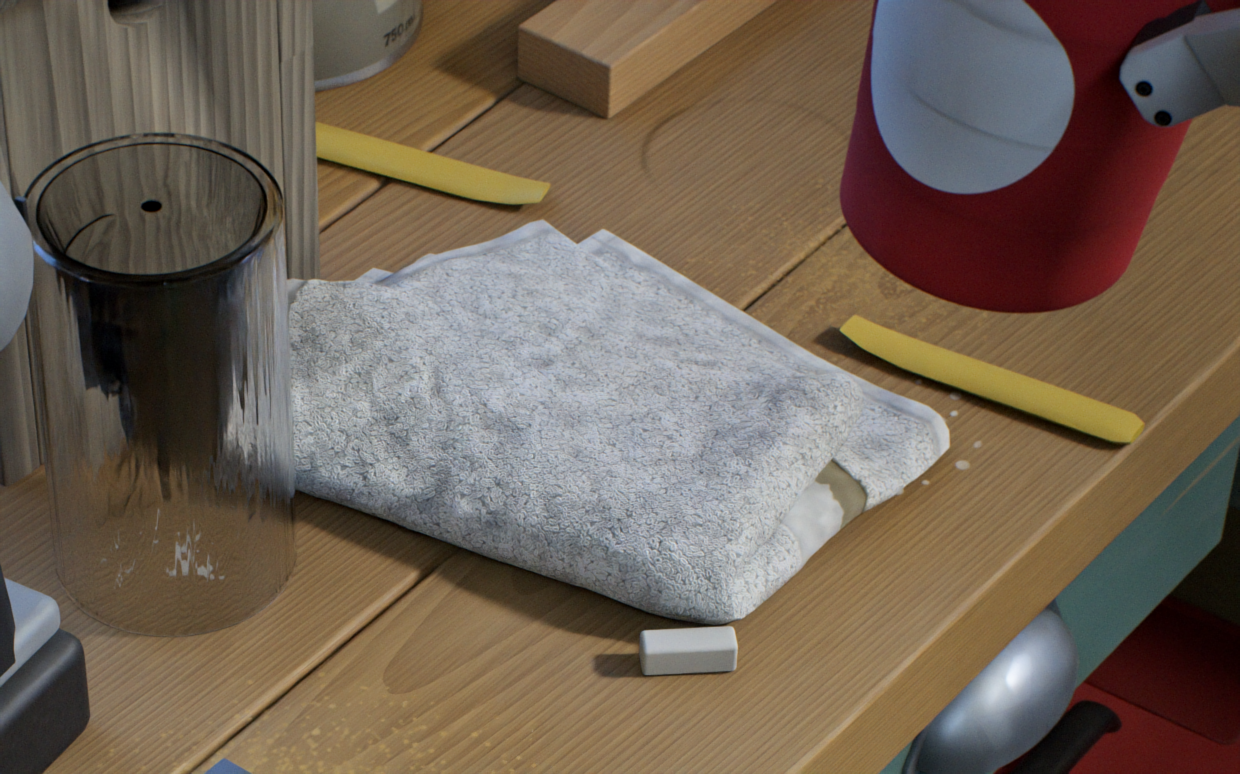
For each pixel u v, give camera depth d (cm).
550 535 113.5
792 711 110.5
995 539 116.2
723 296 126.2
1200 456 134.9
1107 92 75.3
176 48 114.5
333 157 132.3
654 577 111.9
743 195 130.6
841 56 137.2
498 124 134.3
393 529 117.2
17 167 111.8
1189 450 124.4
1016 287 79.6
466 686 111.6
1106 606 133.9
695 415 116.2
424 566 115.9
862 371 122.9
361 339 119.5
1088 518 119.2
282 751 109.6
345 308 120.7
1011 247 78.7
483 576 115.4
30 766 107.6
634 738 109.7
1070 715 185.0
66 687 107.7
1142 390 121.8
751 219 129.5
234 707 111.1
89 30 111.1
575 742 109.6
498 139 133.6
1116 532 122.1
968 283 79.7
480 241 128.9
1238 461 141.5
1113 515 121.1
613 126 134.0
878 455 117.9
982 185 77.6
